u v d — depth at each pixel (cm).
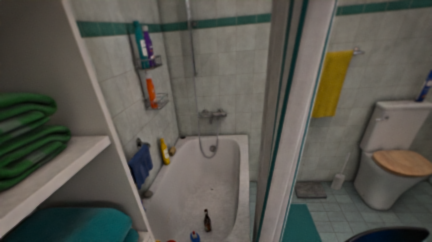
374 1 149.5
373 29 158.9
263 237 90.3
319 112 185.9
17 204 30.7
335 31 161.7
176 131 217.4
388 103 180.9
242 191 144.2
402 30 157.7
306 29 47.2
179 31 170.9
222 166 233.3
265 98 80.7
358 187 225.7
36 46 40.0
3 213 29.2
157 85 165.9
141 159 123.8
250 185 252.9
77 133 50.8
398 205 208.7
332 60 162.3
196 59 182.1
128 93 124.5
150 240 73.8
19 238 54.0
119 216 58.5
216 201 212.2
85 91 44.4
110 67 107.0
